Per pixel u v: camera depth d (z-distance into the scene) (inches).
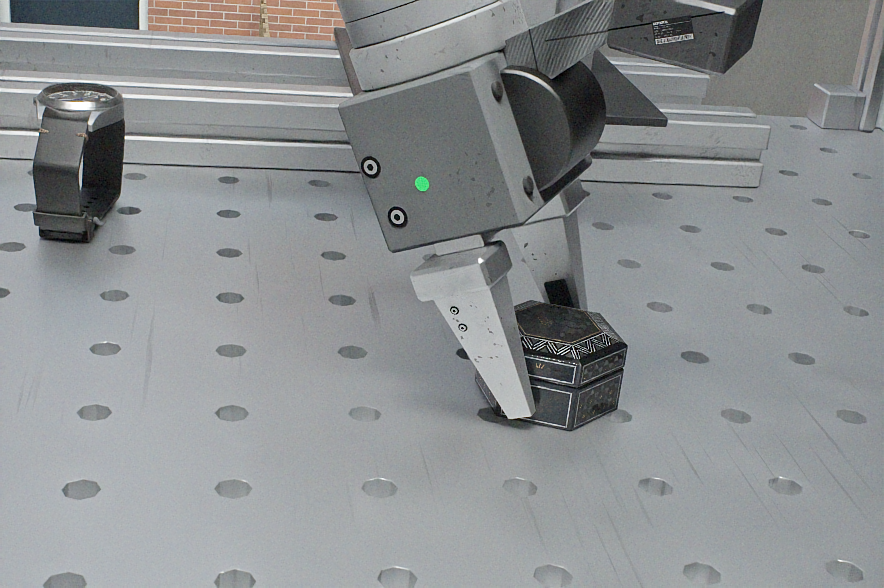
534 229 21.61
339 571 16.48
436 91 18.36
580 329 20.59
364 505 17.88
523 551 17.25
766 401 21.81
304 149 29.81
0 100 28.29
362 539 17.16
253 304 23.34
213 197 27.97
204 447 18.84
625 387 21.79
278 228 26.72
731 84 62.14
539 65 18.69
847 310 25.90
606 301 24.94
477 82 18.09
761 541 18.00
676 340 23.65
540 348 20.02
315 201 28.33
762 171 31.88
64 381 20.19
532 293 24.95
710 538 17.95
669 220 29.36
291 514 17.52
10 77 29.09
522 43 18.68
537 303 21.34
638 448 19.99
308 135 29.97
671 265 26.92
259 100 29.24
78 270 23.94
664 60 17.54
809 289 26.45
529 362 19.97
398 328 23.01
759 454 20.18
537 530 17.73
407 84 18.57
